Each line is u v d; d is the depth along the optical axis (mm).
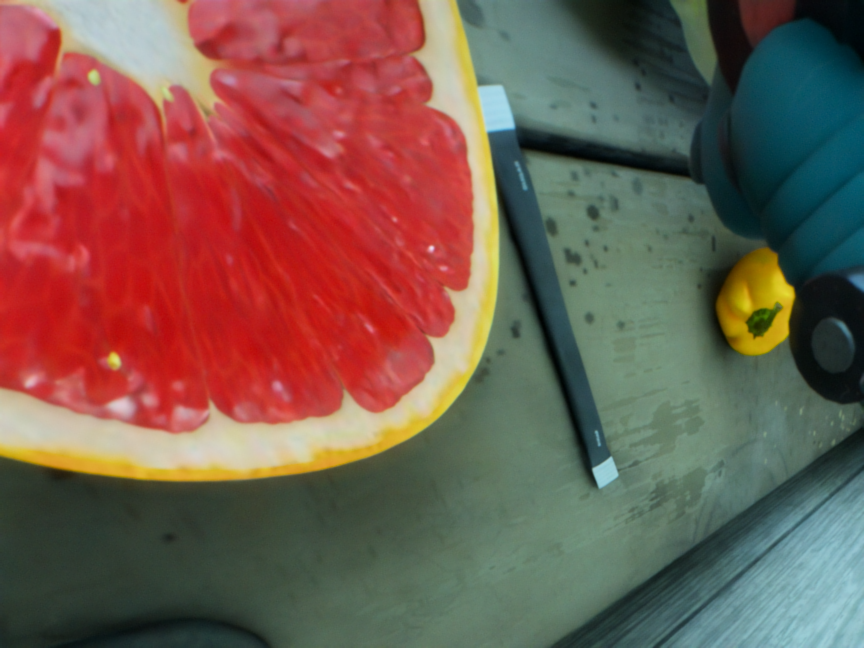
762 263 214
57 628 95
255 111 70
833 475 461
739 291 217
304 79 73
